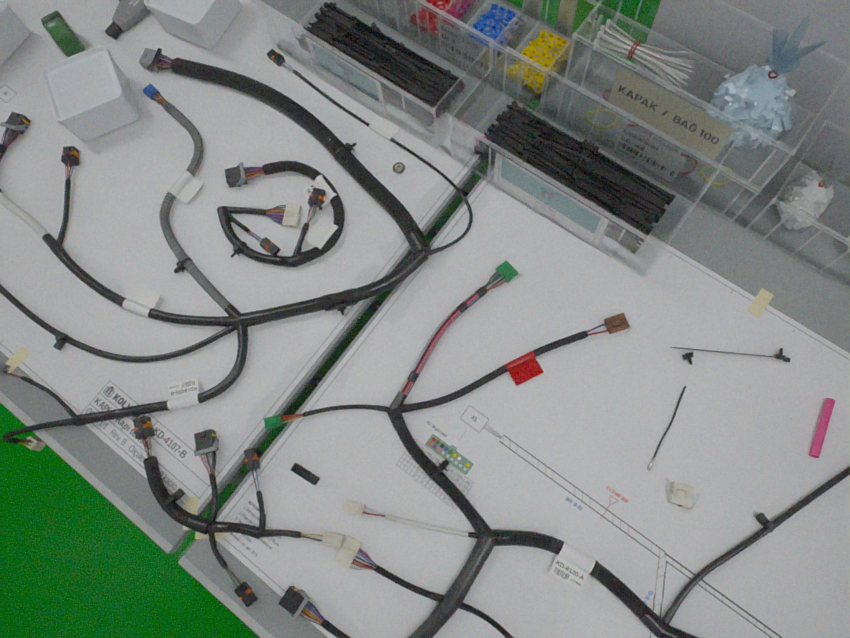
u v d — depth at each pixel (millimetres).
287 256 1002
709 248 974
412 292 984
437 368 947
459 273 988
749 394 905
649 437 897
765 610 824
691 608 830
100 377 978
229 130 1093
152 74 1138
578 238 992
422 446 915
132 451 941
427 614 850
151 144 1095
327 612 859
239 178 1041
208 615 1730
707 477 876
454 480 898
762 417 895
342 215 1015
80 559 1796
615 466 889
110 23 1179
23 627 1753
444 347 955
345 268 1004
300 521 896
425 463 890
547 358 940
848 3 785
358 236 1018
